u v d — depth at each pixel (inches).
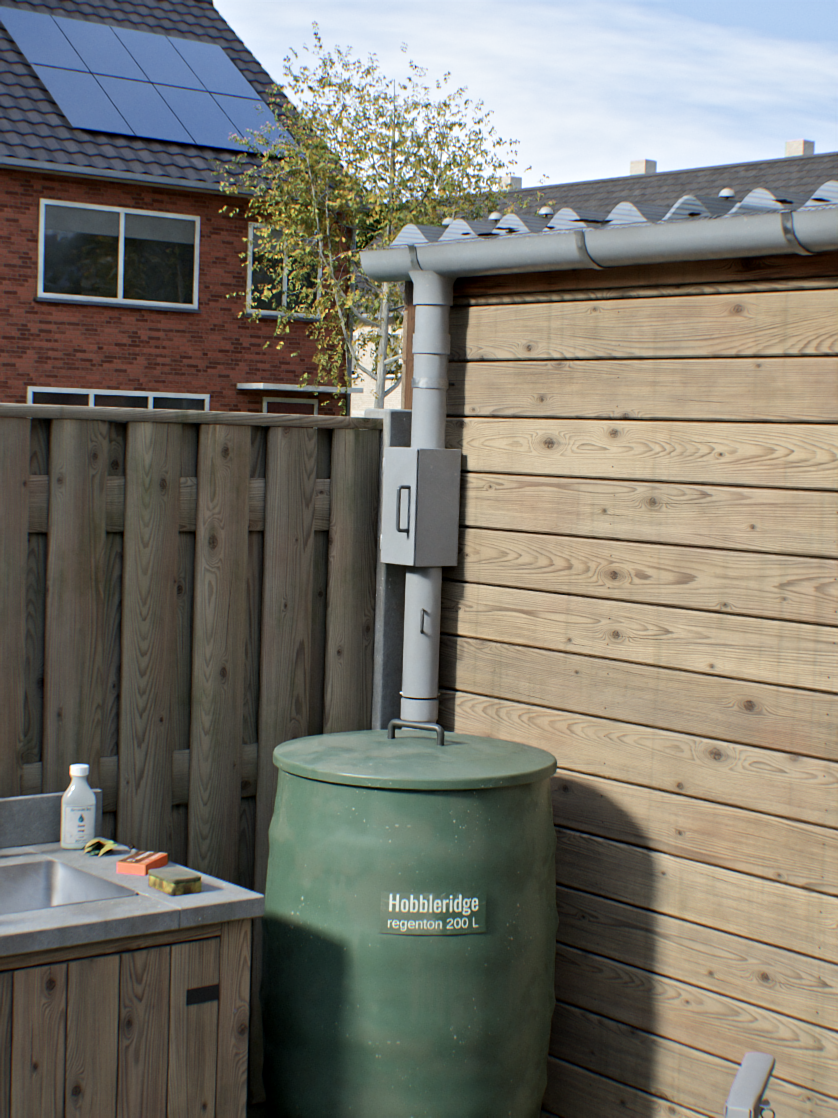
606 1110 164.28
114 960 135.83
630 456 161.53
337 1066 148.23
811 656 146.91
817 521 146.33
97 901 139.00
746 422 152.18
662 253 152.69
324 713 178.81
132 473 164.14
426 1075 147.16
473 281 176.63
